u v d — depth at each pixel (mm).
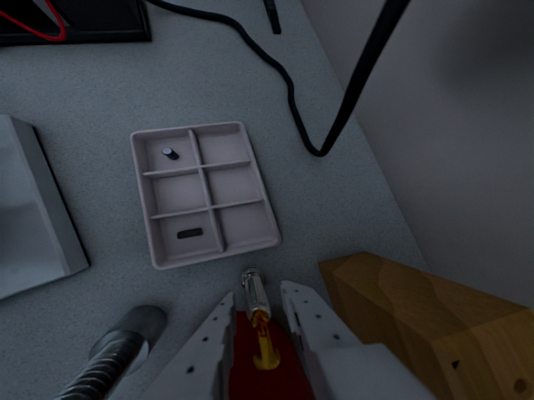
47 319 91
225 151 120
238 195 113
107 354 68
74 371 88
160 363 92
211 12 145
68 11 112
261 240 107
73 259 91
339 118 67
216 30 149
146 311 92
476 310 53
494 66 80
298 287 78
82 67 127
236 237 107
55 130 115
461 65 90
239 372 62
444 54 95
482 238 101
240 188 115
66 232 95
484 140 90
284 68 140
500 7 74
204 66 139
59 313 92
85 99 122
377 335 68
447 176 109
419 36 103
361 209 124
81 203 106
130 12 118
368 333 74
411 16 104
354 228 121
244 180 116
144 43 138
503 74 78
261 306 66
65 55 128
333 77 150
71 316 93
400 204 147
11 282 82
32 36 121
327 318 53
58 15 113
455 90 95
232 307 67
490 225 97
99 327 93
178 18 148
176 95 130
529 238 84
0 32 117
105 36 129
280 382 61
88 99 122
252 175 116
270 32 155
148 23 143
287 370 68
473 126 92
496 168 88
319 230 118
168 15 147
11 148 95
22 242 86
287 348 82
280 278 108
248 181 116
